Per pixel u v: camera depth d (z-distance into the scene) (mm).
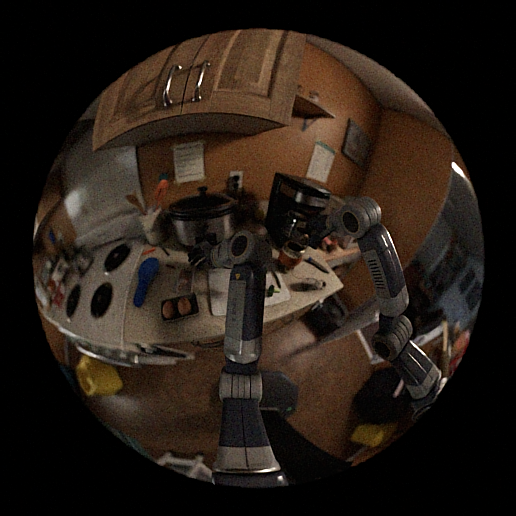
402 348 95
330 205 814
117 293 267
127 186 329
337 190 856
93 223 280
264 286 224
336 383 696
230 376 172
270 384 595
